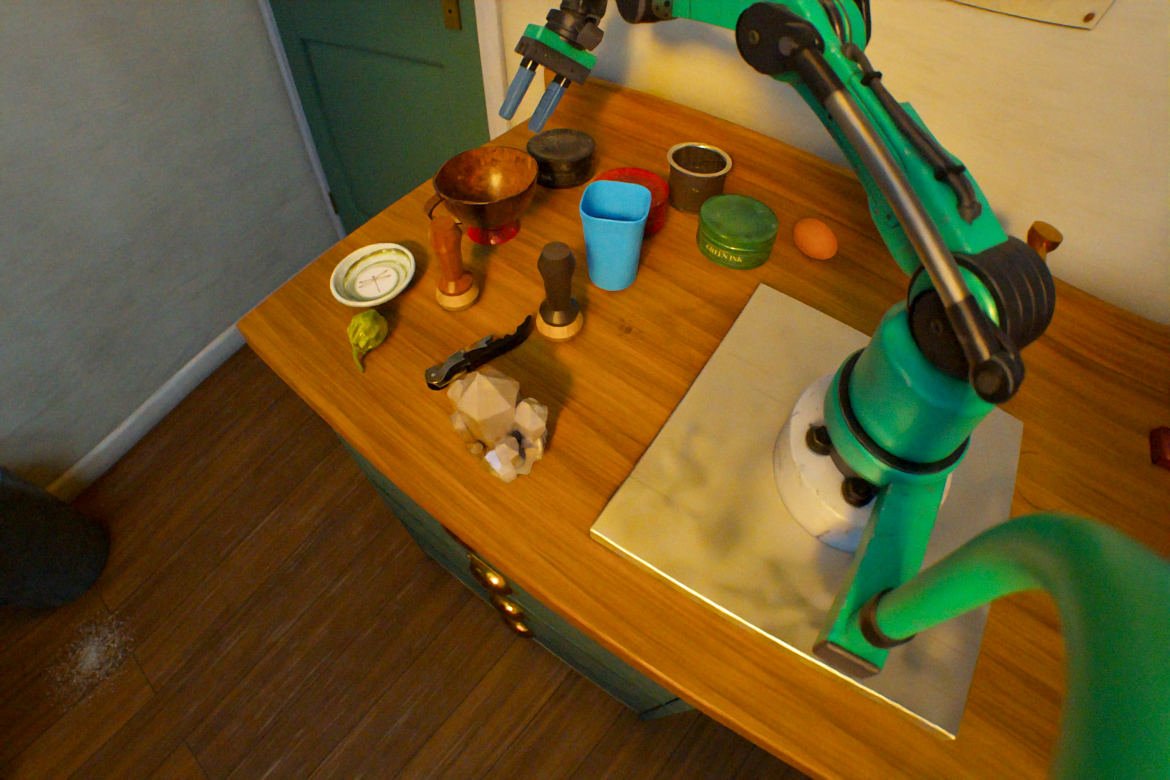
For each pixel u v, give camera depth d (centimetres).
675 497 41.7
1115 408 47.0
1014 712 31.2
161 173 115.7
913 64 48.1
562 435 47.3
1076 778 7.1
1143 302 46.8
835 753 30.8
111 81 96.1
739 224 57.6
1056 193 46.3
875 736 31.2
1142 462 43.0
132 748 93.2
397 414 48.7
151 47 99.0
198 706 98.9
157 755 92.6
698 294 57.1
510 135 77.4
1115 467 42.8
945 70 46.3
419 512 75.3
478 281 58.7
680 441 44.6
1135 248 44.5
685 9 41.1
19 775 90.8
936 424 28.1
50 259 102.1
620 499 41.7
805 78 25.2
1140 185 41.3
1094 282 48.8
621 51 71.0
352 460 139.6
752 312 53.0
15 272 97.6
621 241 50.8
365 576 120.8
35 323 105.0
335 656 108.7
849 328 51.7
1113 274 47.1
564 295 49.3
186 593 115.0
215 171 129.0
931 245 22.4
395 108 113.5
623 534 40.0
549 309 51.2
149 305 129.8
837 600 29.2
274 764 93.0
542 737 99.6
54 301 106.5
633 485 42.4
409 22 91.0
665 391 49.8
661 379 50.6
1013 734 30.4
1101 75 38.5
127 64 97.0
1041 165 45.7
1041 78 41.1
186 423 146.2
